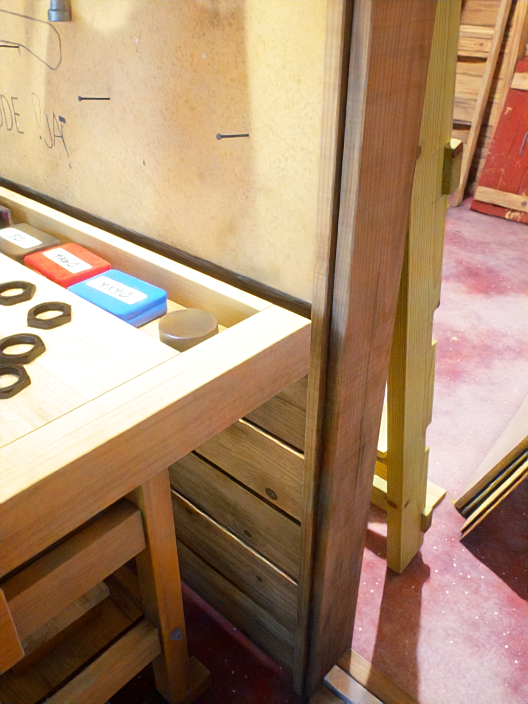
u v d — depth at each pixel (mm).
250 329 678
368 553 1422
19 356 615
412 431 1097
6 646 420
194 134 749
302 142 644
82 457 510
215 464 1054
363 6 547
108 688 928
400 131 648
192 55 700
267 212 718
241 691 1156
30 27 893
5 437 526
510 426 1710
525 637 1248
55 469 494
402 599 1321
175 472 1170
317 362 755
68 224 941
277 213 708
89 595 925
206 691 1156
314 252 690
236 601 1210
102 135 878
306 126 632
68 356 632
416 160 759
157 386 589
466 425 1809
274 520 999
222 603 1257
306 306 754
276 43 617
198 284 776
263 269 761
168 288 825
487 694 1152
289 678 1177
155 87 763
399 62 601
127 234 958
